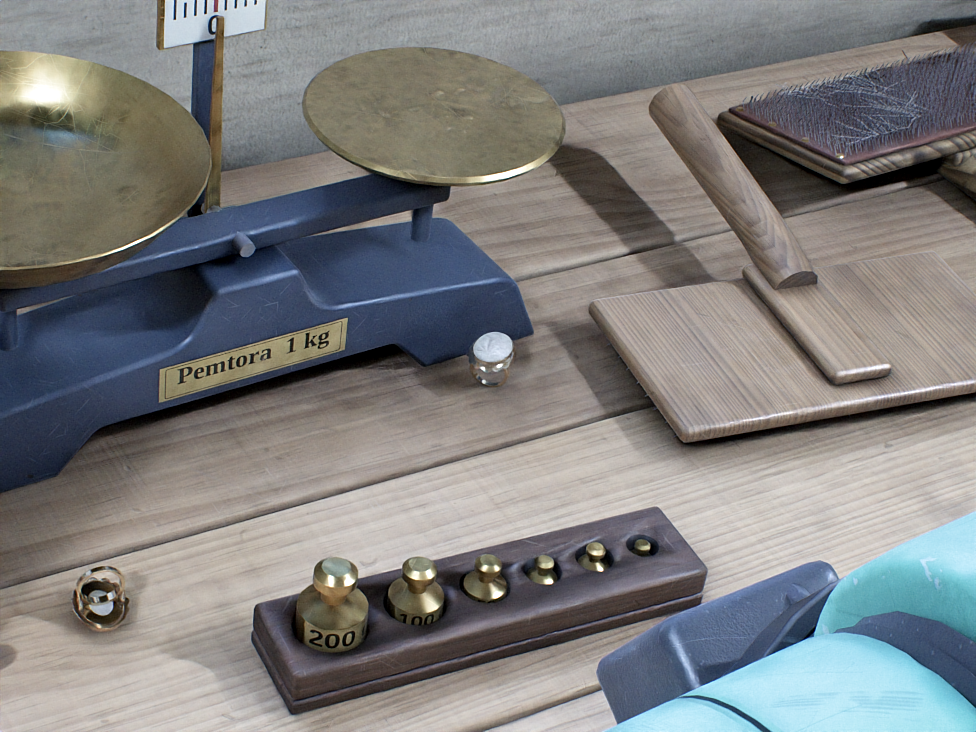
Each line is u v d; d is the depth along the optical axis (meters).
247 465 0.996
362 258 1.051
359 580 0.906
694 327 1.090
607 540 0.945
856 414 1.082
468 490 0.999
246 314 0.978
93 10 1.117
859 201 1.253
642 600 0.930
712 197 1.159
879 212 1.246
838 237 1.218
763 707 0.199
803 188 1.257
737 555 0.984
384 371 1.066
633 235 1.194
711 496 1.016
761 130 1.259
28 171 0.937
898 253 1.212
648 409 1.066
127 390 0.964
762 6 1.373
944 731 0.193
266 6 0.948
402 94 1.021
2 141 0.945
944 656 0.203
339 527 0.967
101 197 0.923
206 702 0.871
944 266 1.165
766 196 1.149
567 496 1.004
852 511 1.019
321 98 1.009
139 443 0.999
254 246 0.973
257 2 0.943
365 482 0.998
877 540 1.004
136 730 0.855
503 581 0.913
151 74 1.160
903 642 0.208
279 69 1.203
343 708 0.878
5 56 0.955
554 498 1.001
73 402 0.950
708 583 0.966
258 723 0.865
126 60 1.146
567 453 1.030
